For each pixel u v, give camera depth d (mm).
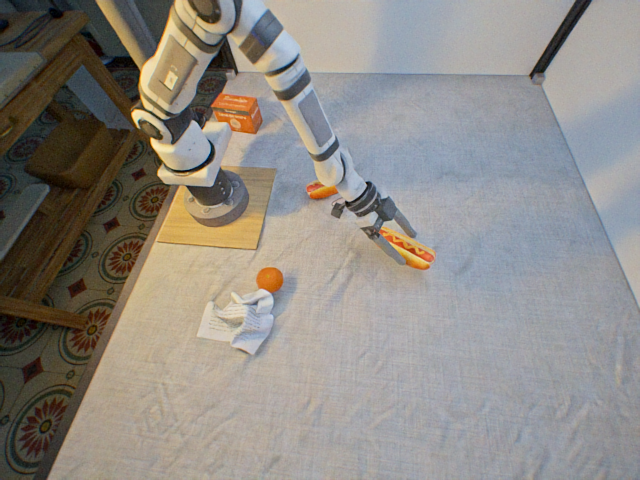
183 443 520
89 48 1292
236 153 884
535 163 799
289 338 601
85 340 1325
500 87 972
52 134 1520
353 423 521
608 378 534
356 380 555
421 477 478
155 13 2045
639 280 597
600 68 732
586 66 778
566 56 857
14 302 1063
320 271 673
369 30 926
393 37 937
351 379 557
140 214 1672
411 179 795
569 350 561
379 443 504
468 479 474
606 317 587
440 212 736
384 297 634
